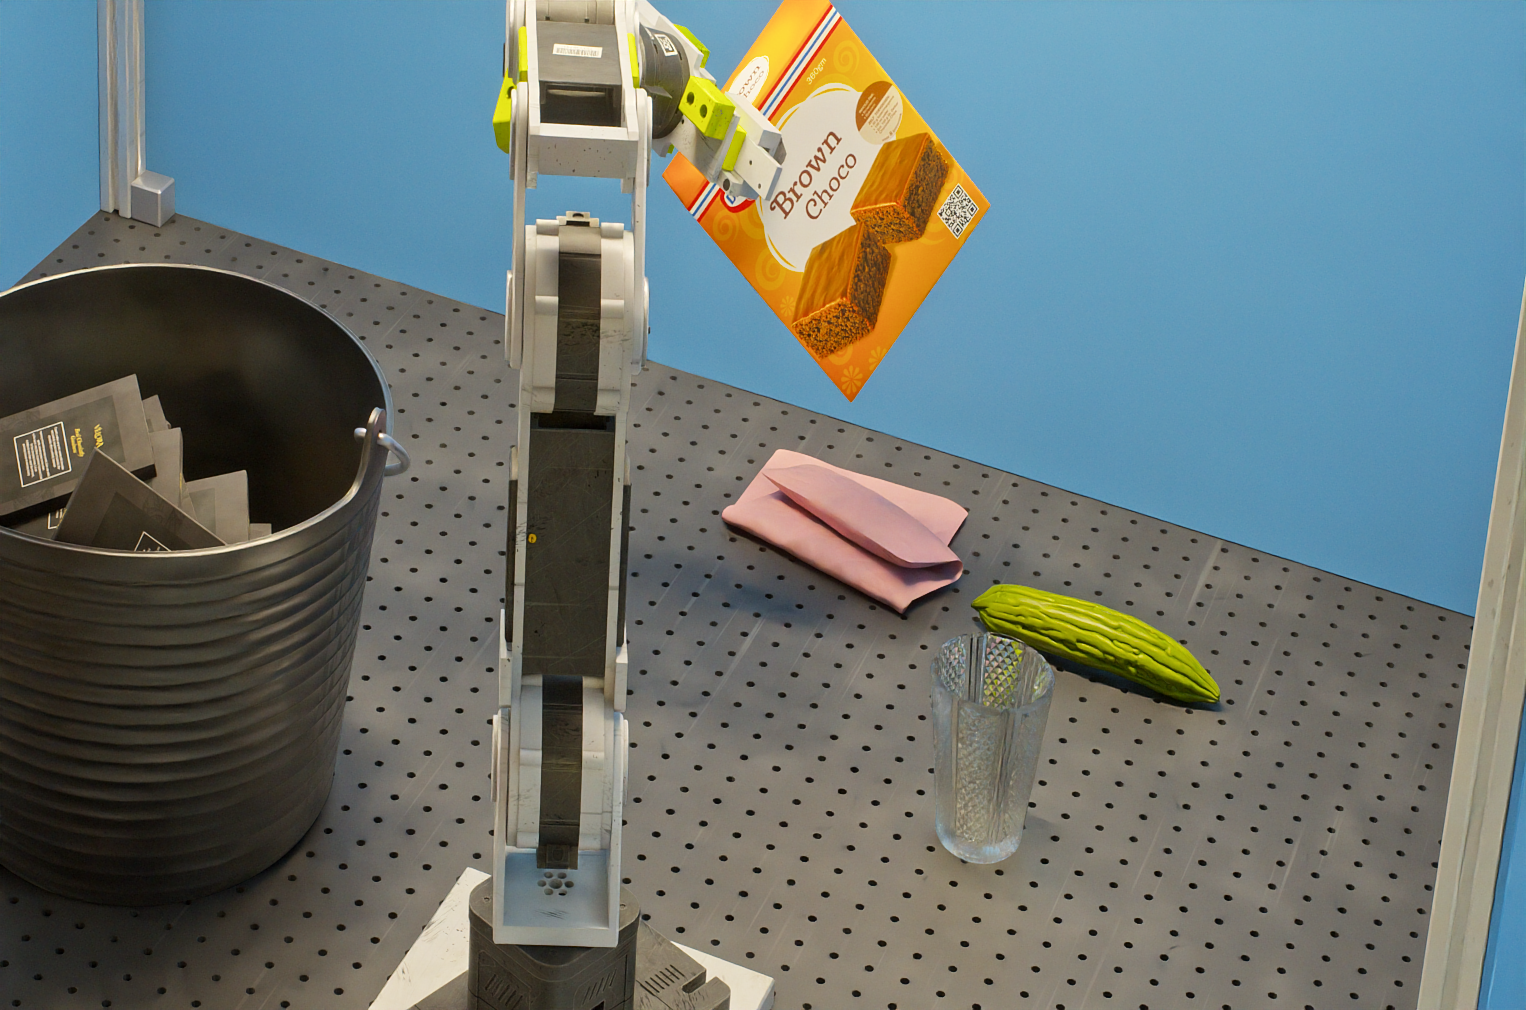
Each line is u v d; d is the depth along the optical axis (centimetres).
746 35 273.1
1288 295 263.0
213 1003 217.3
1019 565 266.2
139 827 220.1
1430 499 264.1
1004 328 272.9
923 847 236.7
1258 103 258.9
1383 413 263.3
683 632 254.9
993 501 273.3
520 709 206.2
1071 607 254.5
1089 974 227.3
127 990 217.6
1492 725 171.2
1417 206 256.9
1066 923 231.4
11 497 221.6
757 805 238.8
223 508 224.4
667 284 283.1
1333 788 246.4
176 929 222.8
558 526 203.5
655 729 244.9
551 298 195.4
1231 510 270.7
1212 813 242.8
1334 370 263.6
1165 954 229.7
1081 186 266.5
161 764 218.0
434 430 274.4
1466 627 264.8
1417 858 240.7
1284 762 248.4
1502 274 256.1
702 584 260.2
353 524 220.2
